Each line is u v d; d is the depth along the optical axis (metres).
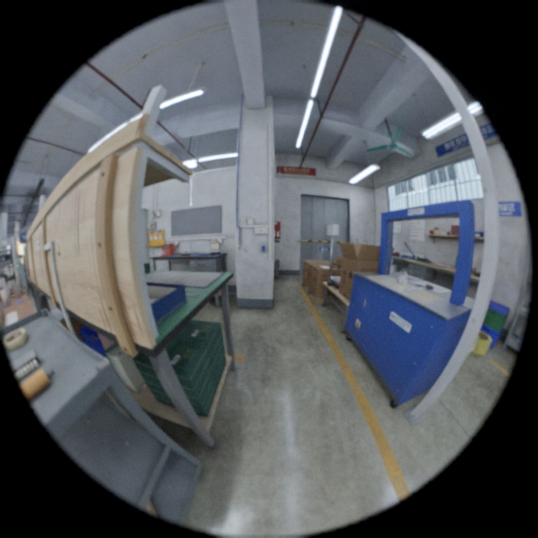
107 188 0.162
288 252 4.272
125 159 0.165
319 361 1.129
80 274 0.219
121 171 0.169
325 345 1.340
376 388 0.711
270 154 1.790
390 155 2.565
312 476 0.249
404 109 0.989
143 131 0.165
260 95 1.341
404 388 0.463
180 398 0.321
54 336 0.126
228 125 1.991
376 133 1.650
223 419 0.616
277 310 2.184
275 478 0.263
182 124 1.802
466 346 0.224
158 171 0.324
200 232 2.583
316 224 4.214
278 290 3.076
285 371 1.050
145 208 2.544
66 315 0.259
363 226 3.985
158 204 2.528
